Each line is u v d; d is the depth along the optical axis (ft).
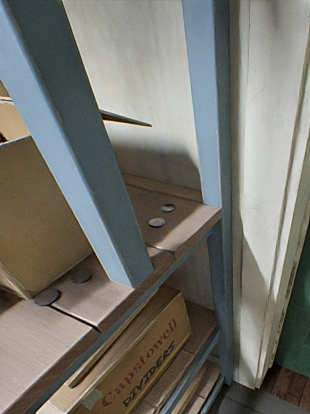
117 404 1.743
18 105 0.623
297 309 2.844
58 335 0.921
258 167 1.370
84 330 0.936
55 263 1.085
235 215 1.716
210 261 1.944
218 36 1.002
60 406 1.376
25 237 0.946
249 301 2.252
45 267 1.051
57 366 0.859
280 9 0.924
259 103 1.159
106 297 1.045
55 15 0.537
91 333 0.946
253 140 1.284
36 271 1.023
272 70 1.056
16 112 1.212
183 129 1.449
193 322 2.583
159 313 1.804
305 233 2.073
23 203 0.905
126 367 1.677
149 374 1.982
